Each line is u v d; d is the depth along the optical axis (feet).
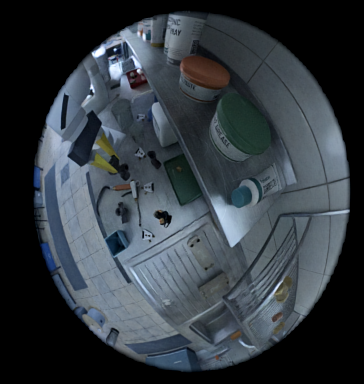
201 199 1.888
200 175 0.457
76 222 3.297
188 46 0.370
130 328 2.942
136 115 1.806
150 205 1.684
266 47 0.224
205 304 1.649
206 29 0.383
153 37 0.413
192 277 1.690
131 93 1.837
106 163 0.800
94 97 0.725
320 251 0.368
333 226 0.262
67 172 3.356
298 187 0.538
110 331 2.170
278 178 0.581
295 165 0.513
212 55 0.556
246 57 0.393
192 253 1.754
